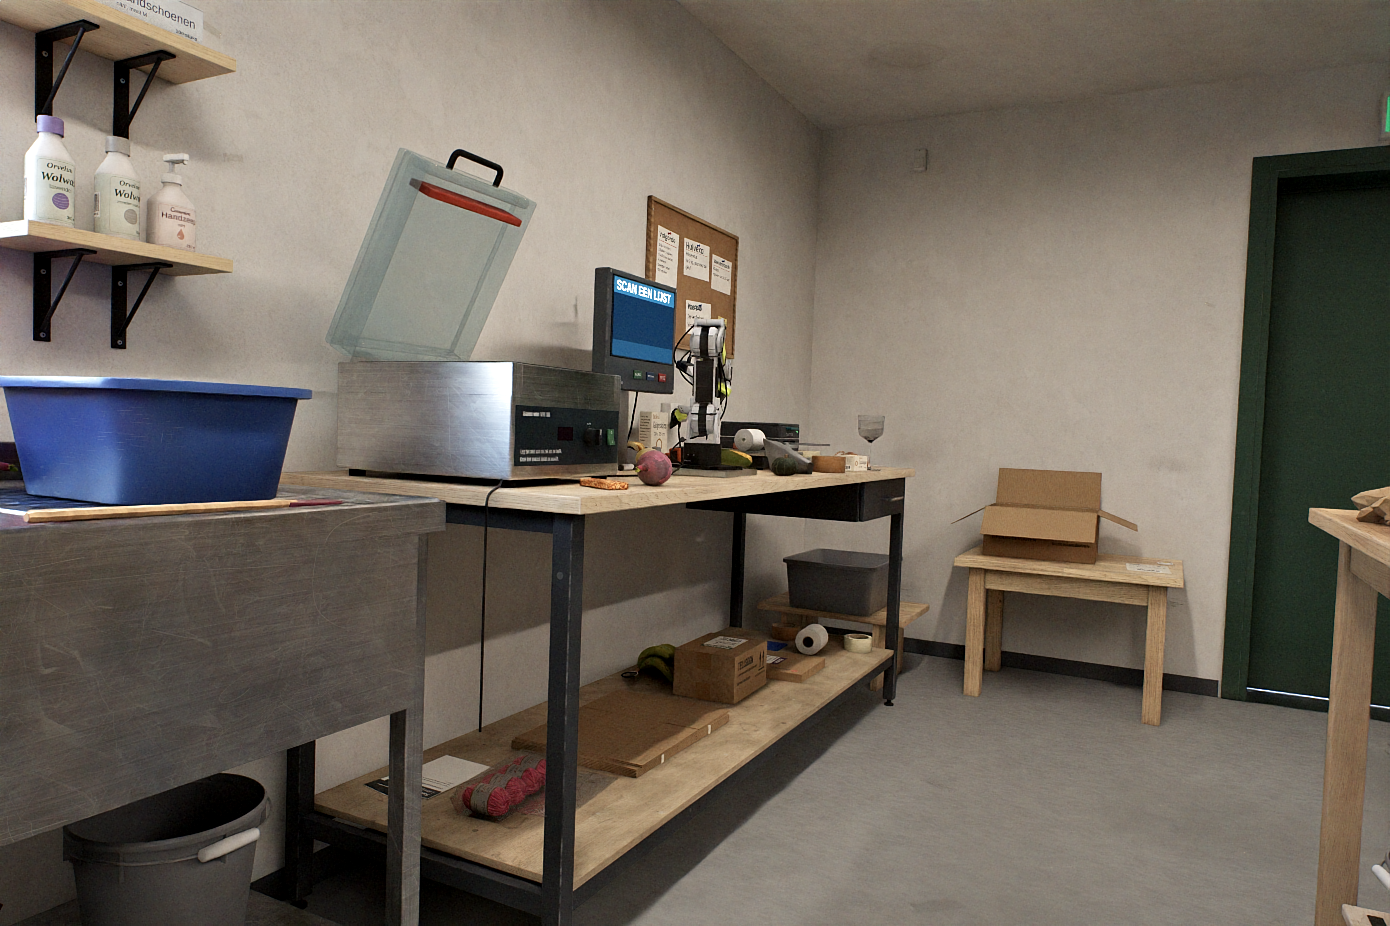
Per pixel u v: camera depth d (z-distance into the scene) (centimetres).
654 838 187.3
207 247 170.7
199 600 104.0
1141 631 388.6
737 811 246.0
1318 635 377.3
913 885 208.9
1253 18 316.4
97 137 152.5
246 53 175.7
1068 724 332.5
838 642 354.5
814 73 378.9
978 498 418.5
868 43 348.0
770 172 398.0
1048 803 259.2
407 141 212.9
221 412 120.2
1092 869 220.0
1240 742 319.2
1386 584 151.2
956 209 420.6
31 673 89.0
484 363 165.1
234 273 175.8
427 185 177.6
